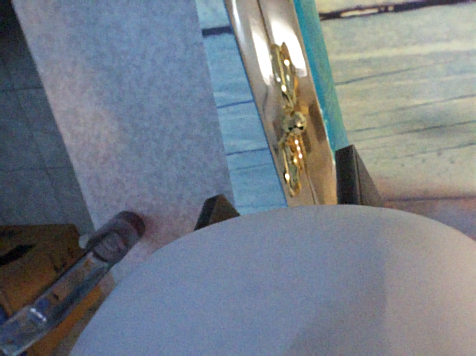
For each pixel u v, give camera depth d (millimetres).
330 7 151
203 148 189
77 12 172
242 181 189
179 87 178
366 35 153
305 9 105
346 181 65
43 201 1393
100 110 189
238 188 190
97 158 201
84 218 1394
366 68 158
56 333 1296
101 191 209
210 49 165
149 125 189
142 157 197
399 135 167
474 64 151
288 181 99
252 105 172
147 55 174
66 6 171
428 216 180
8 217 1452
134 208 210
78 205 1374
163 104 183
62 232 1355
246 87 169
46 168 1331
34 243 1303
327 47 157
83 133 196
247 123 176
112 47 176
